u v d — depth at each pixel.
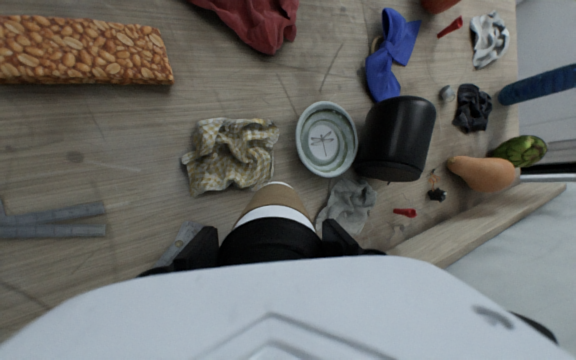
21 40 0.145
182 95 0.199
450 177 0.398
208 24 0.205
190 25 0.199
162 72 0.179
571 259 0.257
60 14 0.163
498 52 0.422
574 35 0.966
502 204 0.418
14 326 0.162
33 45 0.147
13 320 0.162
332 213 0.272
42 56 0.150
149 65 0.175
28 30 0.146
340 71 0.275
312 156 0.253
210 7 0.195
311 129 0.251
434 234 0.353
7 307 0.160
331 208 0.275
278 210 0.116
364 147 0.252
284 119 0.244
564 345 0.167
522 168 1.538
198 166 0.207
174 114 0.197
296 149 0.231
